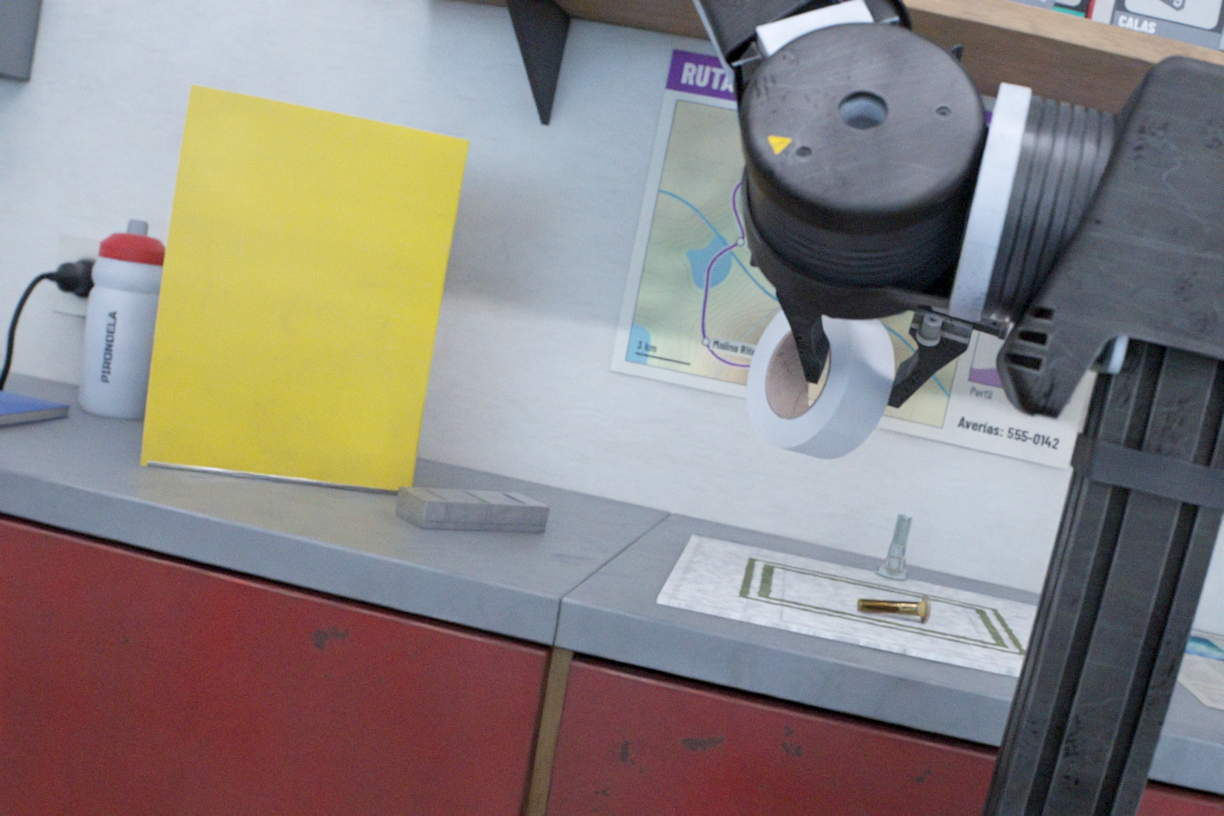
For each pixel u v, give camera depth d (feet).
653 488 3.859
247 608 2.587
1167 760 2.495
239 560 2.566
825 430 2.801
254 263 2.867
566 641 2.543
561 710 2.588
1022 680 1.835
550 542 3.027
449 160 2.991
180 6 3.641
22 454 2.732
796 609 2.814
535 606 2.532
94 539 2.620
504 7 3.561
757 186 1.543
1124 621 1.636
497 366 3.816
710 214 3.660
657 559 3.098
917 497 3.799
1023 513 3.783
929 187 1.478
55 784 2.728
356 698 2.610
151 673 2.641
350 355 3.033
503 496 3.116
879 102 1.549
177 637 2.617
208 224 2.793
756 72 1.538
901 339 3.695
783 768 2.567
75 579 2.610
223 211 2.799
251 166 2.795
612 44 3.578
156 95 3.709
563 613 2.531
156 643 2.625
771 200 1.532
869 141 1.498
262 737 2.650
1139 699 1.684
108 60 3.695
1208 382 1.559
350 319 3.007
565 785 2.615
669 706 2.558
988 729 2.511
